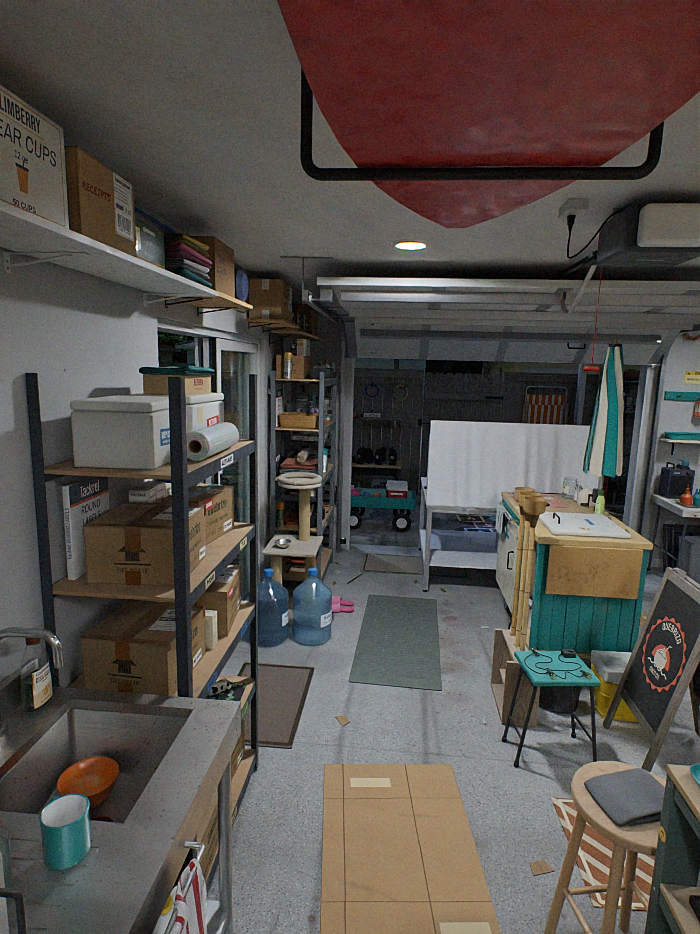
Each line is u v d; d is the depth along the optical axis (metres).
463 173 0.995
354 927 1.831
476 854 2.120
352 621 4.052
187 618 1.597
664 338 4.692
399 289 3.232
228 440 1.933
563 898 1.767
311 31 0.610
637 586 3.077
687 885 1.362
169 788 1.232
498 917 1.883
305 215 2.235
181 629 1.598
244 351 3.753
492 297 3.220
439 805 2.354
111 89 1.242
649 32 0.595
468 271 3.395
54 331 1.636
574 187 1.812
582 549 3.070
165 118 1.382
